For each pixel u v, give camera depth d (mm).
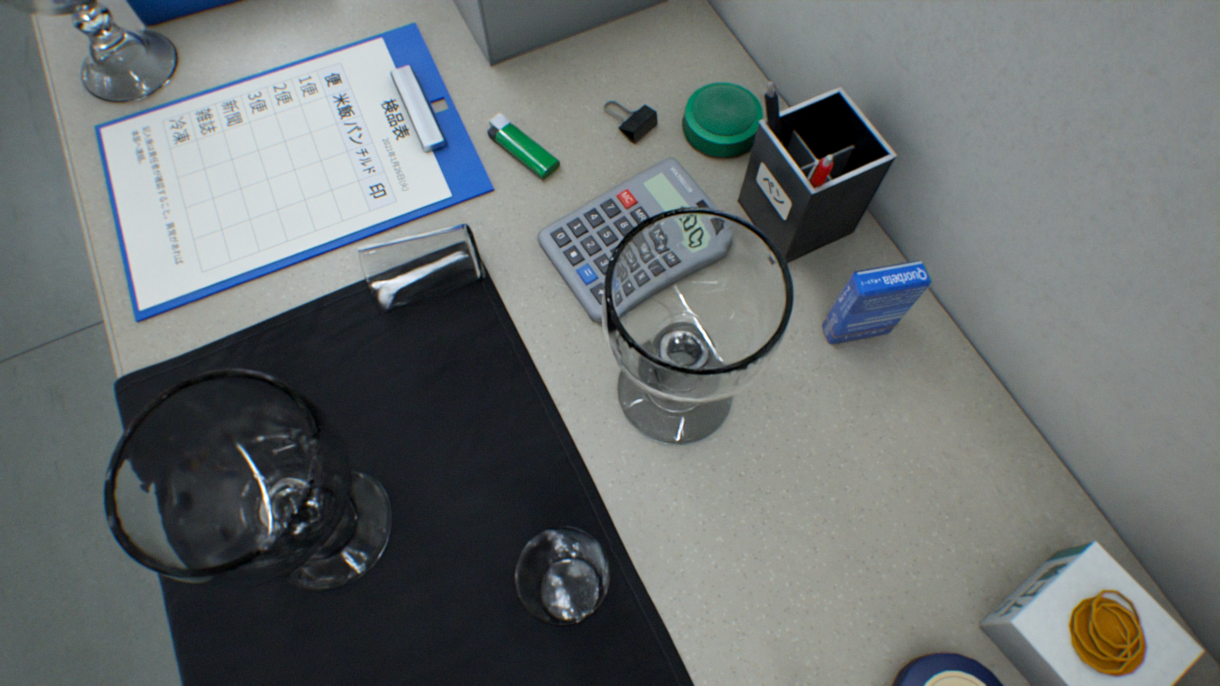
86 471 1335
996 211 497
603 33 715
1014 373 548
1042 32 410
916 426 549
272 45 710
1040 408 538
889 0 507
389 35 710
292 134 660
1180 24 342
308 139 657
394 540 514
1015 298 515
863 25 541
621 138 662
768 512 523
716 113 640
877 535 516
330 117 667
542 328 584
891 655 484
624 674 479
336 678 478
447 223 625
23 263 1516
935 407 555
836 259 609
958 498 527
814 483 532
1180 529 466
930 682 455
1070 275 462
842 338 567
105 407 1385
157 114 669
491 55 686
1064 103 415
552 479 532
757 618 494
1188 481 445
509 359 572
